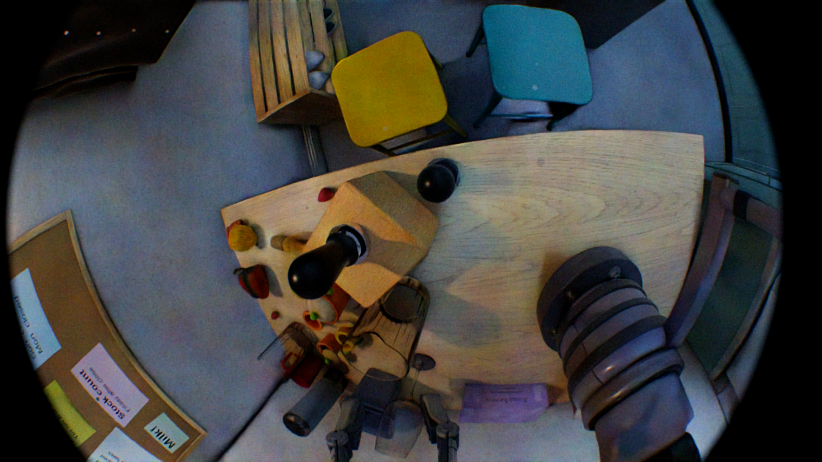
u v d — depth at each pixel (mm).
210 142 553
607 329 154
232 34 539
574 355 183
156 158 369
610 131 197
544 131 798
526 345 349
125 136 256
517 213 284
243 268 455
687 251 168
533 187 266
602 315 172
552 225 272
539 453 273
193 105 466
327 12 762
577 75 361
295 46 574
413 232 236
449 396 470
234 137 649
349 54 931
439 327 393
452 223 320
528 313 327
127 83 210
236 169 664
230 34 529
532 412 324
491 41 408
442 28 763
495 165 274
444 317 381
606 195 227
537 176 259
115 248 244
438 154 293
